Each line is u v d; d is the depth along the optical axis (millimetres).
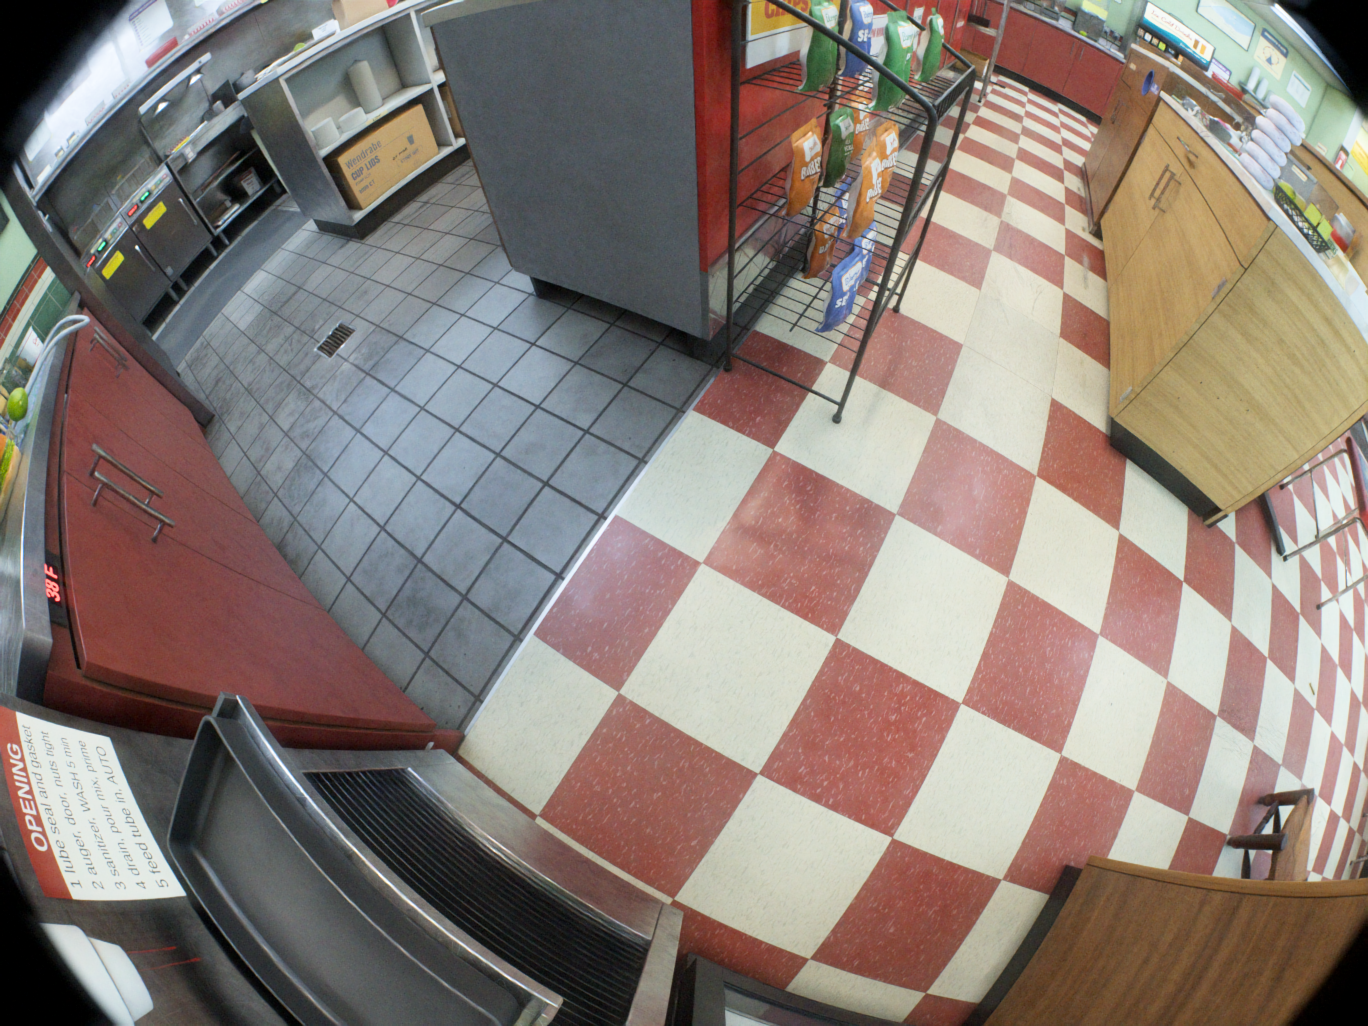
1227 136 454
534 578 1010
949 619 958
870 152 614
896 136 696
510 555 1030
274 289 1528
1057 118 2342
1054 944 541
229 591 520
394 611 982
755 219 976
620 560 1023
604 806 835
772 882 771
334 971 136
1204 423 812
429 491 1094
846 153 747
